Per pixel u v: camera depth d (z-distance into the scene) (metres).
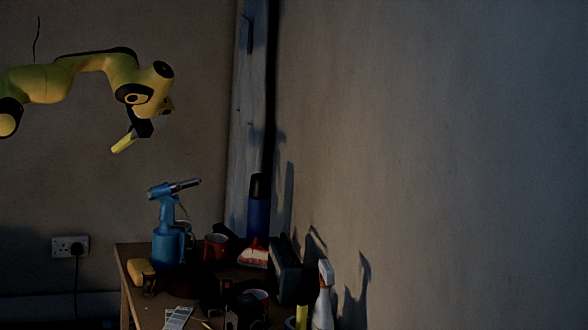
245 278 3.582
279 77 3.939
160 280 3.524
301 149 3.698
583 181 1.997
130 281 3.502
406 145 2.803
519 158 2.227
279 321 3.325
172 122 4.656
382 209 2.978
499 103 2.305
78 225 4.705
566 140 2.050
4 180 4.554
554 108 2.090
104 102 4.550
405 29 2.791
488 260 2.372
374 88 3.015
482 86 2.380
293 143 3.788
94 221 4.718
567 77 2.042
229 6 4.548
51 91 3.158
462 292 2.502
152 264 3.601
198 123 4.688
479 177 2.404
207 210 4.837
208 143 4.730
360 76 3.121
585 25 1.979
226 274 3.600
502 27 2.285
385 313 2.976
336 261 3.368
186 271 3.480
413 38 2.742
